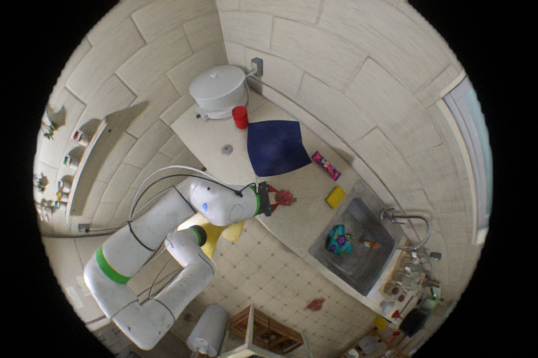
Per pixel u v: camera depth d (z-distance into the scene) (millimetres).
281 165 667
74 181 237
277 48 412
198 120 727
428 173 284
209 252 692
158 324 139
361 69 272
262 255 1396
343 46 247
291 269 1359
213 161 671
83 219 373
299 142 693
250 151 679
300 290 1294
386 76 224
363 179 660
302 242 591
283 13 242
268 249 1412
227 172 659
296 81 520
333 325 1124
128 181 685
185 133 708
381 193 600
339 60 302
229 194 269
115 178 565
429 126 197
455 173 155
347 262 739
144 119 541
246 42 463
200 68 586
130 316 100
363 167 599
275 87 650
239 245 1418
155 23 188
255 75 609
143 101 463
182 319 1121
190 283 341
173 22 243
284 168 664
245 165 668
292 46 365
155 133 675
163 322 155
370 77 271
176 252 459
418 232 471
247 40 448
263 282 1322
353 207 748
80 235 346
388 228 594
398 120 295
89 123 248
